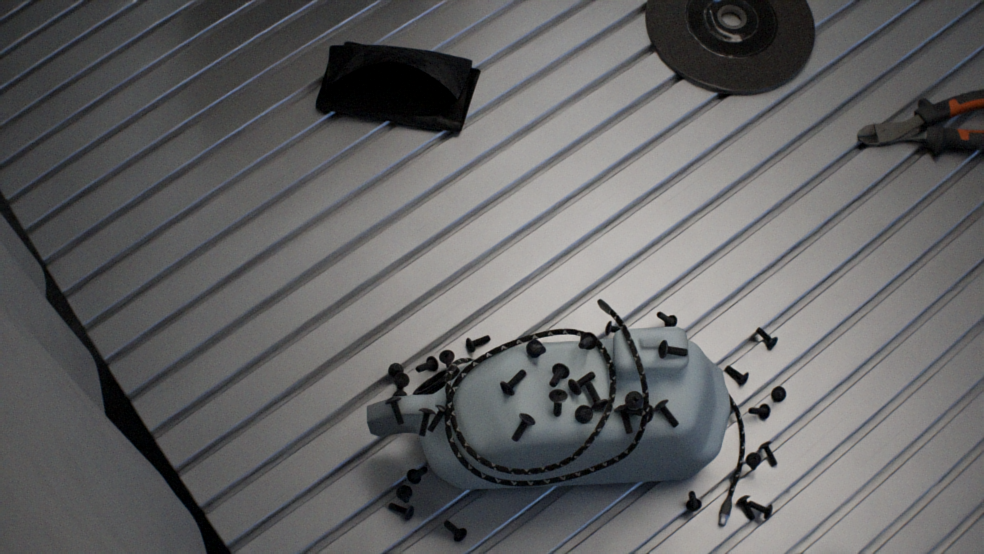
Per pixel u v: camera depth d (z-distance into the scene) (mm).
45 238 1160
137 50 1251
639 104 1234
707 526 1046
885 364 1107
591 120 1212
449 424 961
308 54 1246
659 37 1245
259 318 1126
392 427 1015
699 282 1141
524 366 948
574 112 1216
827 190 1181
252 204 1175
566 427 928
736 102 1222
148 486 875
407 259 1162
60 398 689
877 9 1273
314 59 1243
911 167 1193
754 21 1251
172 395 1095
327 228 1164
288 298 1134
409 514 1040
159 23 1268
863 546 1036
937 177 1188
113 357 1117
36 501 425
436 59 1202
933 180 1187
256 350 1113
